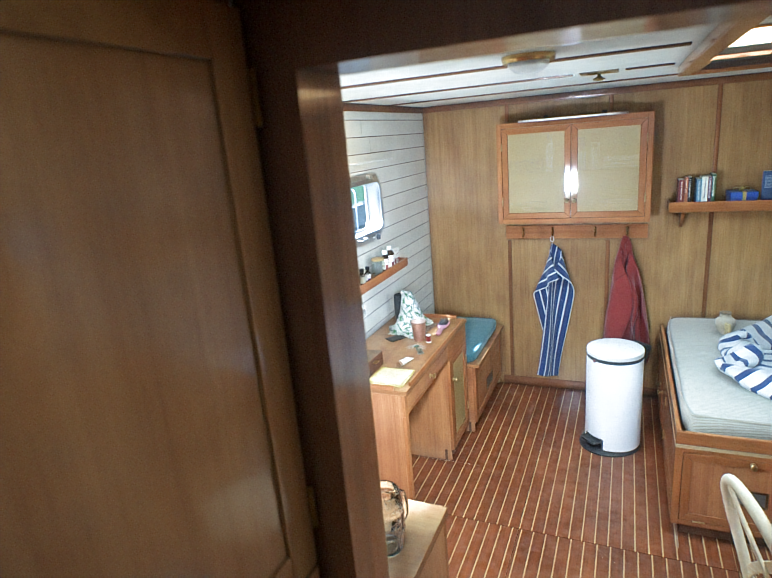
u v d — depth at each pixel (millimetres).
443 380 3031
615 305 3481
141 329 470
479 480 2954
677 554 2335
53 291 395
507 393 3907
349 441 718
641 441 3183
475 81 2180
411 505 1415
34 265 382
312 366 677
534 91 3057
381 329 3177
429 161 3830
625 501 2691
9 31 356
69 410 410
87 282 420
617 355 2940
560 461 3060
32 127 377
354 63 568
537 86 2707
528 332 3900
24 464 379
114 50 435
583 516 2614
